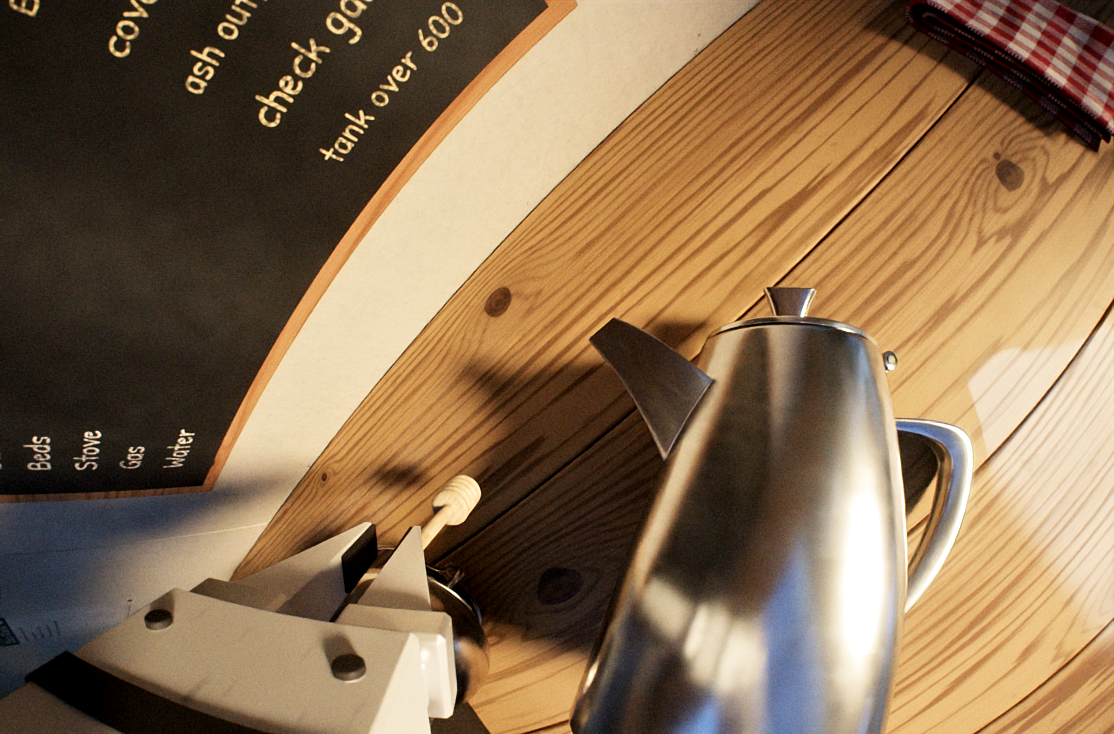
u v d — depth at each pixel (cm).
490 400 28.2
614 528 23.4
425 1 12.9
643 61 22.6
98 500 20.9
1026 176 13.7
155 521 27.5
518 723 24.4
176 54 8.9
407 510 30.8
